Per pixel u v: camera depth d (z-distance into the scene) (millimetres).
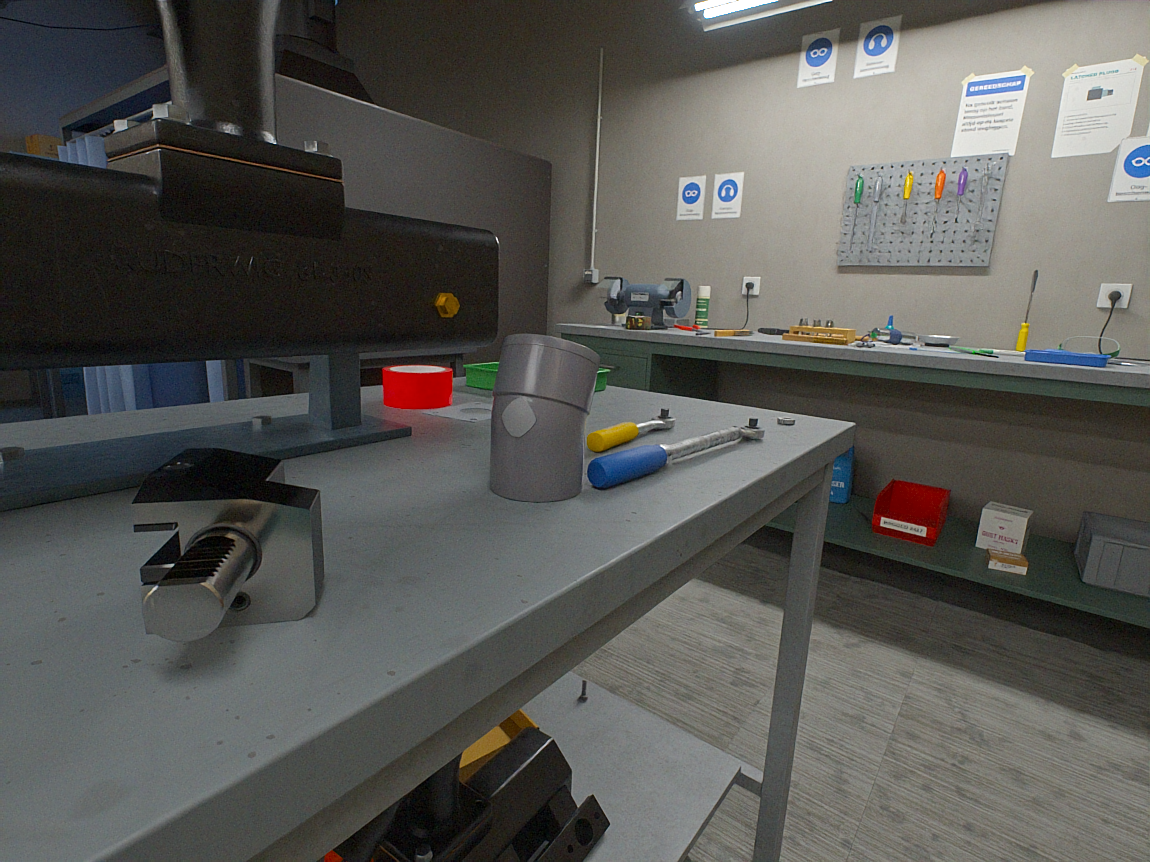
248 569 291
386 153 2598
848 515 2449
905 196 2419
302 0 2678
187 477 303
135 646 289
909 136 2428
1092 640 1938
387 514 472
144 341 378
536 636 349
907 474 2609
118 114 2825
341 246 472
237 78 404
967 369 1786
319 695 261
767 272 2853
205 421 752
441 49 3941
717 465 660
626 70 3151
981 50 2250
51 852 185
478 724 356
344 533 432
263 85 420
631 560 426
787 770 1046
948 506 2531
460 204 2962
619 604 422
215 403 864
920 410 2543
